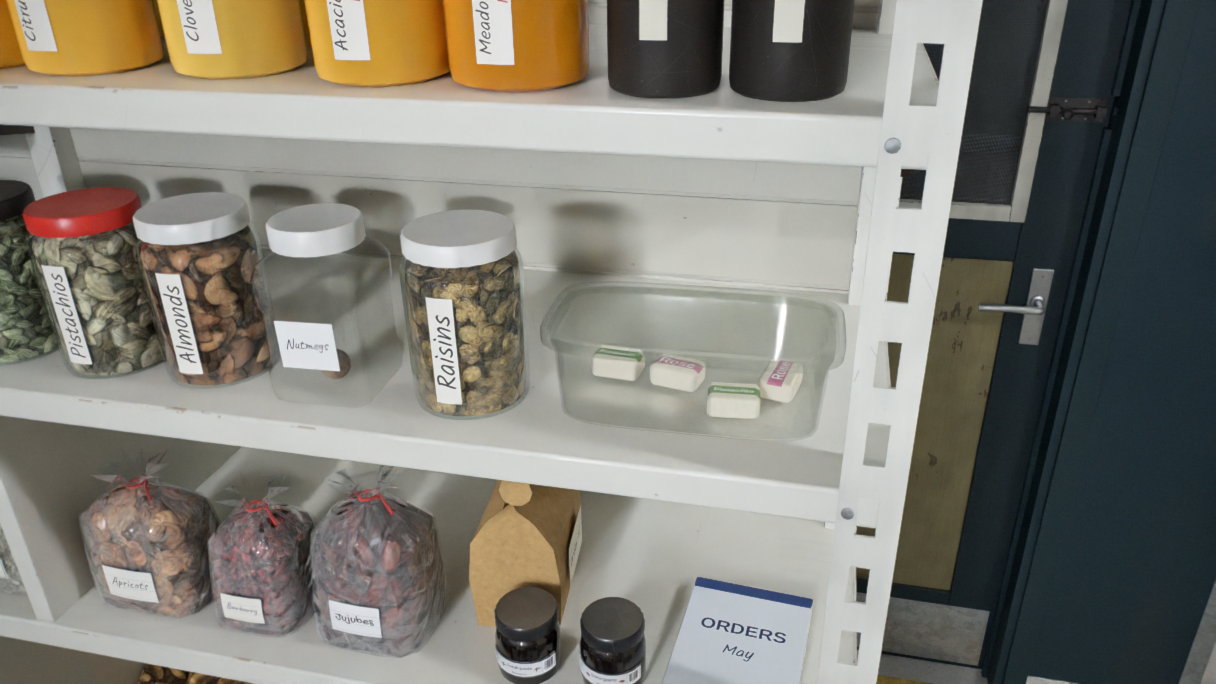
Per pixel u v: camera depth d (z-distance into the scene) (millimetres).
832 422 597
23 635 777
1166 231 1706
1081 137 1739
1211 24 1547
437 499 911
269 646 739
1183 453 1885
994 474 2088
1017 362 1960
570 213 809
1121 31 1647
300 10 566
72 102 535
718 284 802
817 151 450
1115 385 1856
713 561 823
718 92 492
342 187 850
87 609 779
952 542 2200
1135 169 1661
